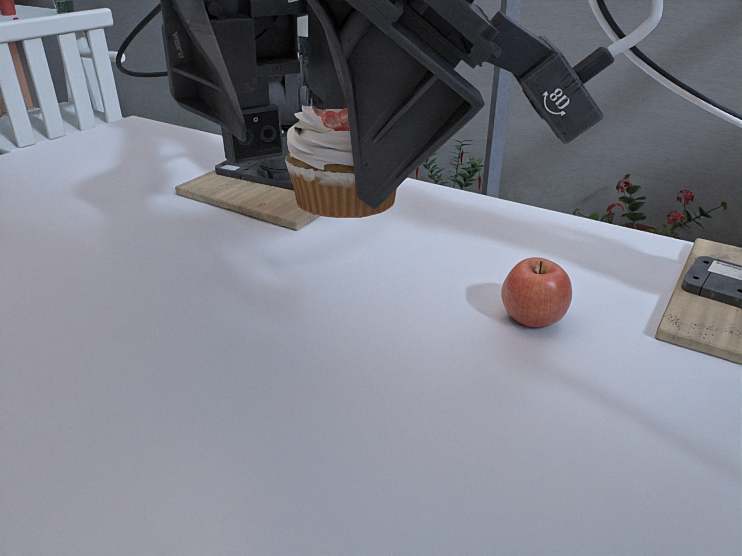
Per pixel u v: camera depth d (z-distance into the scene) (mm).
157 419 485
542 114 308
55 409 495
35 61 2053
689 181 2136
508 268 683
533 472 437
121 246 734
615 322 594
